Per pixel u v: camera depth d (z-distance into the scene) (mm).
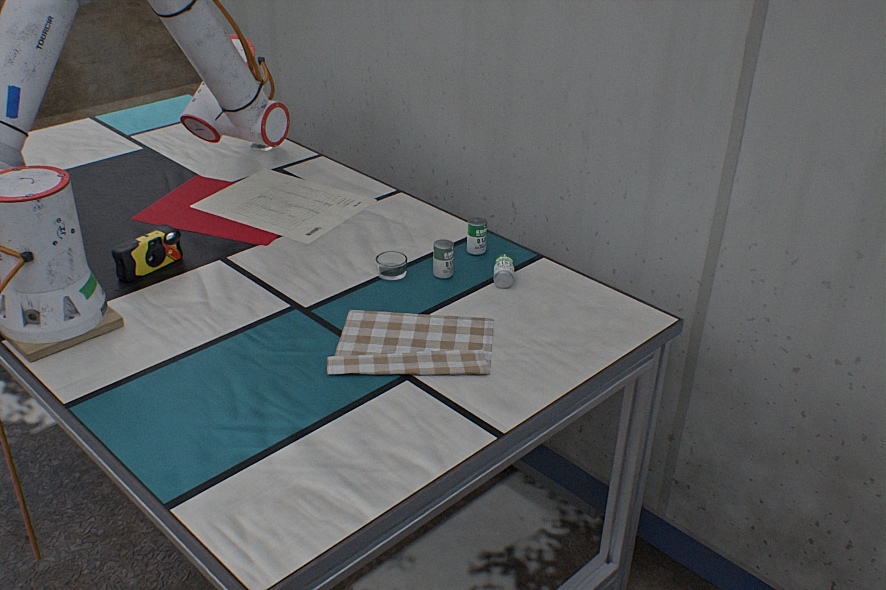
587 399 1298
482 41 1666
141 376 1233
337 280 1470
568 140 1602
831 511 1476
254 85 1543
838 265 1316
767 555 1605
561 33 1530
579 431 1846
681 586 1871
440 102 1805
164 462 1086
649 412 1458
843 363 1365
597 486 1863
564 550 1949
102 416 1158
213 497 1037
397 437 1136
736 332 1487
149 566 1884
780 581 1604
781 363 1444
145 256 1455
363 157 2052
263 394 1205
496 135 1725
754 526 1603
